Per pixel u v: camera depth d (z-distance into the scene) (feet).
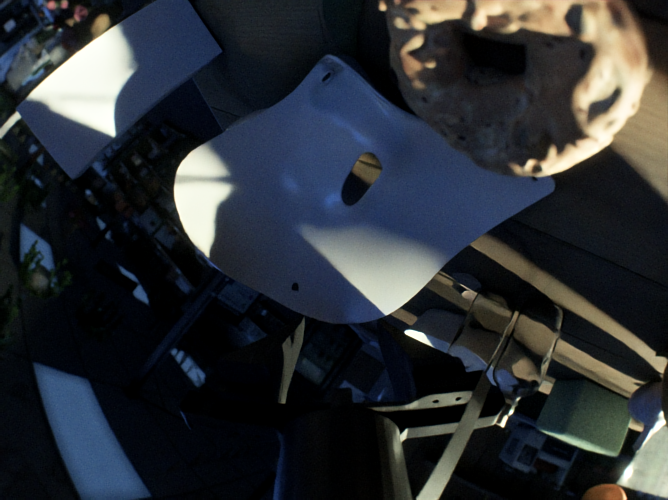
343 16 0.417
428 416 0.422
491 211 0.515
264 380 0.424
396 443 0.331
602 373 0.767
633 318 0.489
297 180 0.564
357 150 0.496
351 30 0.430
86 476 2.571
